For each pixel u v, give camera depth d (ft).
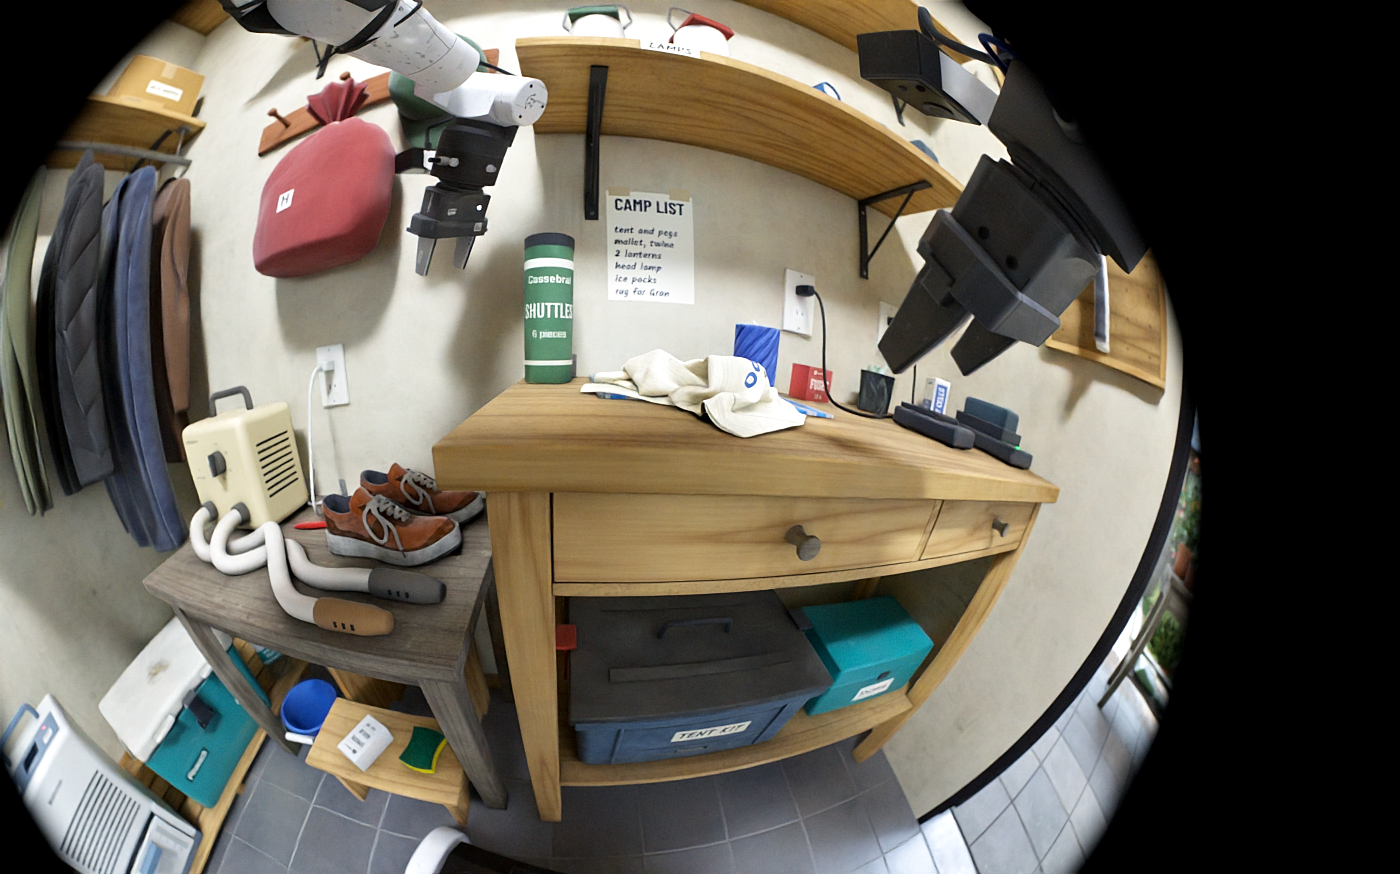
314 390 1.891
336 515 1.456
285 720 1.816
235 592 1.165
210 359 1.707
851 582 2.578
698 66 0.617
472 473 0.671
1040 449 0.863
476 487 0.684
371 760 1.604
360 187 1.044
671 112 0.990
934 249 0.222
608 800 2.059
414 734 1.801
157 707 0.985
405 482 1.803
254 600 1.150
